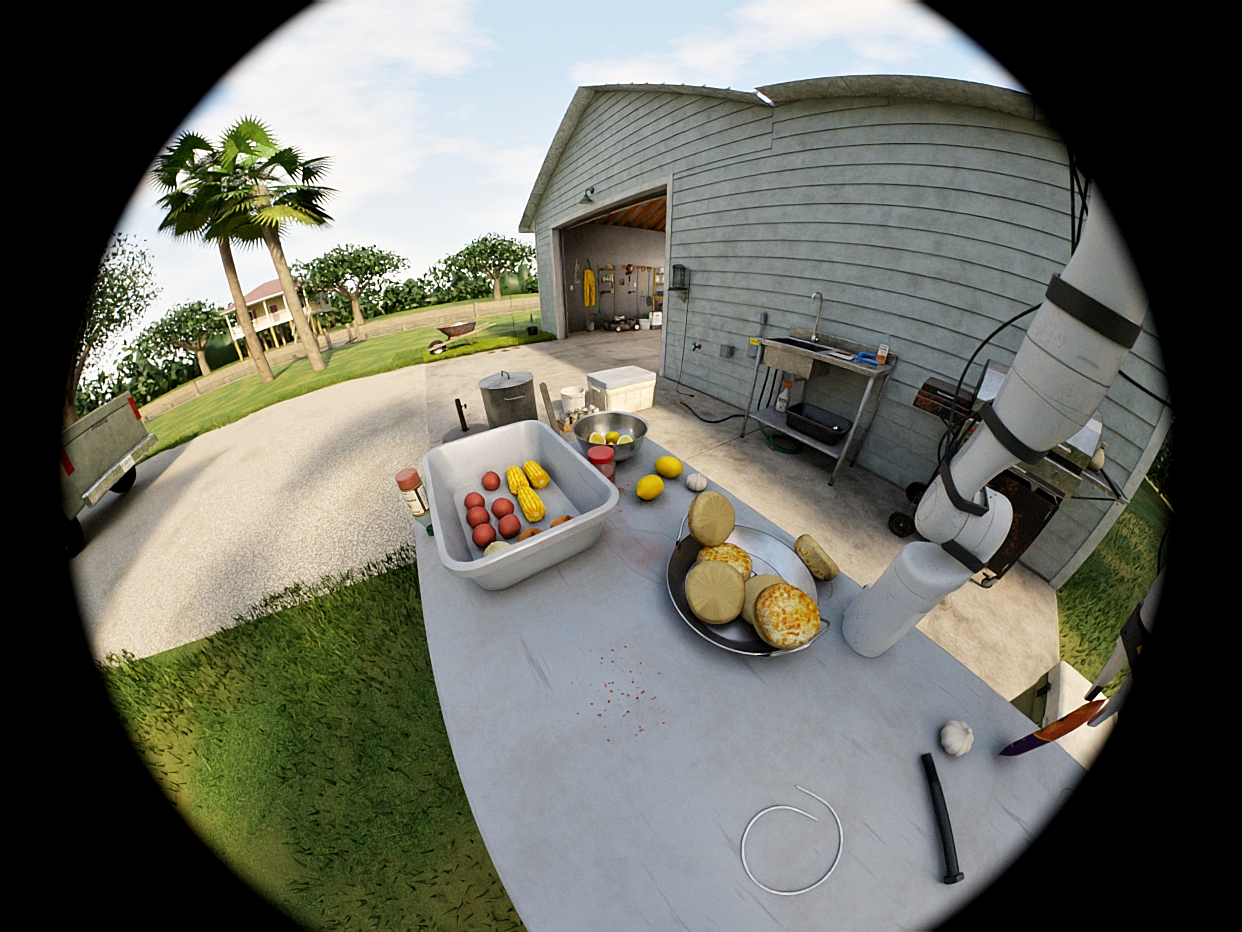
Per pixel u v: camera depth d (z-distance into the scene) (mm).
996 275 951
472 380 4140
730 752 305
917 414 1681
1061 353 104
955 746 215
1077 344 89
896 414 1814
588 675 402
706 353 3260
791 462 2250
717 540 541
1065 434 121
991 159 634
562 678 397
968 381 1316
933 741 248
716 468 2180
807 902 135
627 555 600
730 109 1782
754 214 2159
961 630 957
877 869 140
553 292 6154
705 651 430
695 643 442
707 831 228
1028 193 561
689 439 2554
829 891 138
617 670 409
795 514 1745
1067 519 871
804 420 2076
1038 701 409
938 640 953
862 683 352
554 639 450
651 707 363
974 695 277
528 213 5633
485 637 445
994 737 209
